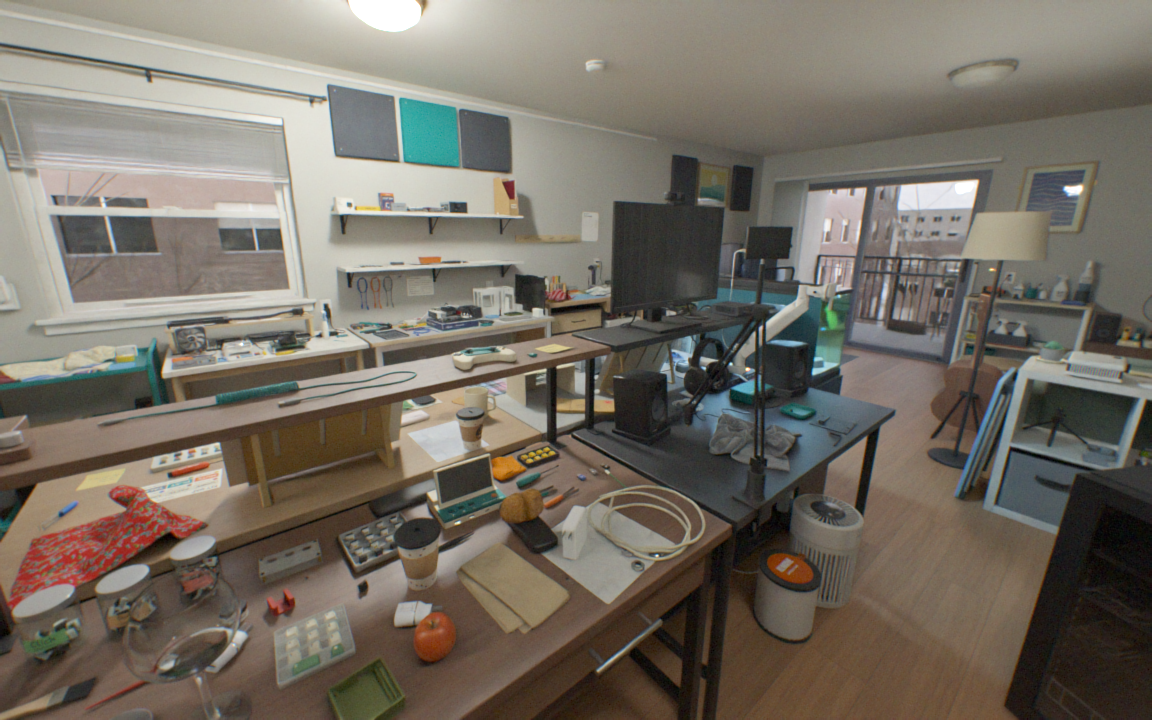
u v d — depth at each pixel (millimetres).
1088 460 2054
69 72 2213
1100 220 3971
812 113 3968
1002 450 2262
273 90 2648
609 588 840
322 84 2869
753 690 1421
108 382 2514
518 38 2446
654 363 1952
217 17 2211
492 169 3658
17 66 2112
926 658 1528
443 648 684
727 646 1572
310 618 775
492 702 648
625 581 857
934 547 2069
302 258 2996
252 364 2350
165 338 2630
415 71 2947
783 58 2721
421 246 3465
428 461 1268
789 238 1828
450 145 3404
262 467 1049
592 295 4080
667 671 1482
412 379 970
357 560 906
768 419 1606
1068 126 4032
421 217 3422
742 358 1628
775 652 1550
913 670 1486
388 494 1110
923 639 1600
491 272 3887
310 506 1059
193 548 809
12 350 2271
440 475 1045
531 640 734
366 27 2317
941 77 3049
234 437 735
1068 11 2142
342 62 2793
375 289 3313
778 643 1584
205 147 2597
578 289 4543
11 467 605
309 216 2964
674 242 1443
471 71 2946
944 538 2130
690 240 1493
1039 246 2381
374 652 712
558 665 758
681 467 1276
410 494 1108
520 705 718
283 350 2502
